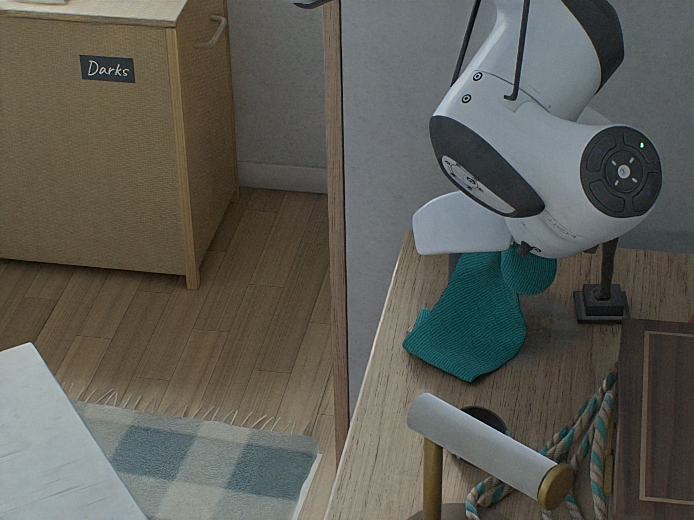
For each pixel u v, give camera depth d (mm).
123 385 2959
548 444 1480
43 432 1563
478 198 1311
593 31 1274
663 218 1810
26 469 1519
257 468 2760
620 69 1720
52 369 3002
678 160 1766
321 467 2767
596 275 1714
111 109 3007
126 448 2808
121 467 2769
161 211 3113
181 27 2928
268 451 2797
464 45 1323
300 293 3185
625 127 1237
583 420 1430
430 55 1752
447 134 1267
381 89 1785
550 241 1340
